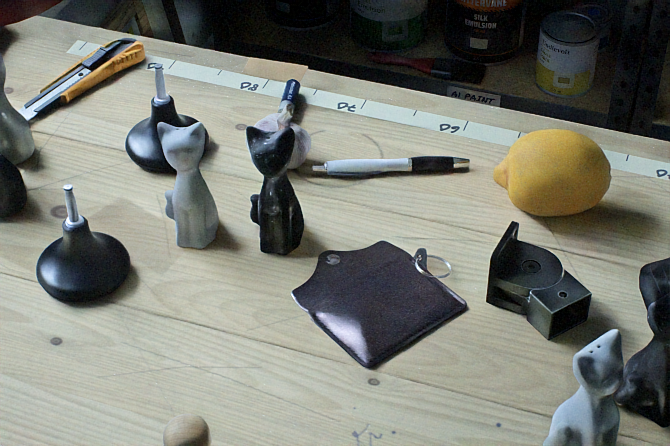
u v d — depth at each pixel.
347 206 1.070
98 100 1.187
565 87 2.233
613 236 1.038
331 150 1.127
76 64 1.208
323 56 2.354
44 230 1.050
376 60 2.325
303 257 1.022
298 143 1.085
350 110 1.171
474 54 2.313
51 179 1.100
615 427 0.836
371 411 0.900
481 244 1.032
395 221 1.055
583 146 1.018
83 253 0.979
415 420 0.893
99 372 0.930
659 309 0.822
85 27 1.283
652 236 1.038
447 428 0.888
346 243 1.035
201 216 1.012
